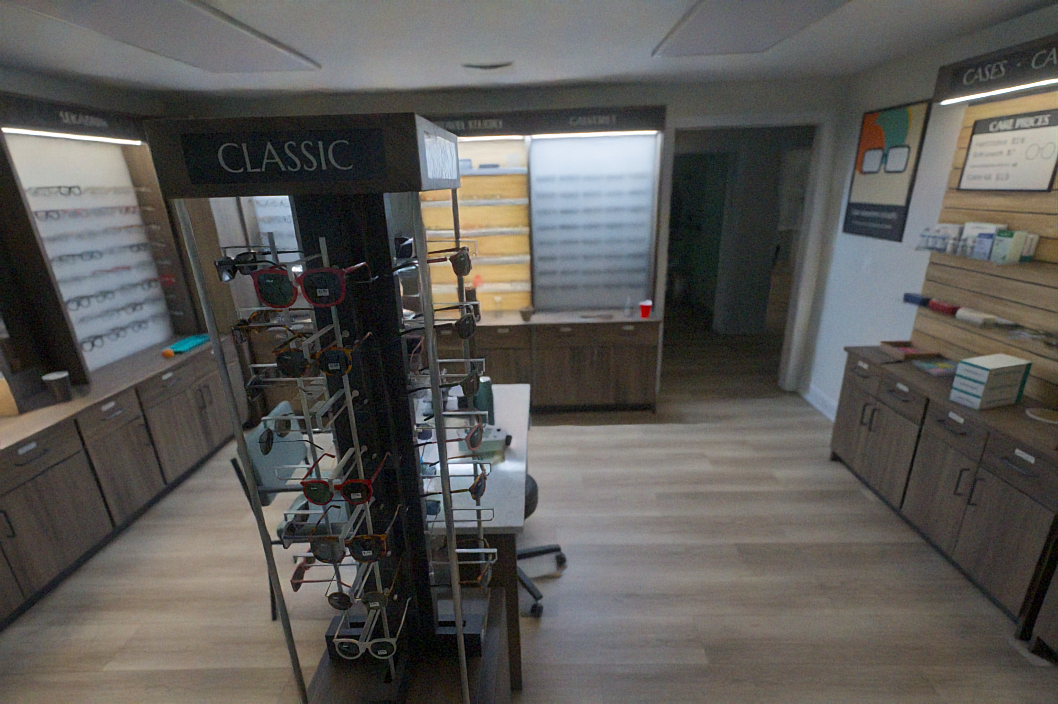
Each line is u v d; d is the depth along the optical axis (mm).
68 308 2783
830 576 2382
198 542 2754
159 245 3442
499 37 2329
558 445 3619
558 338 3838
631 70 3144
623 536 2683
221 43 2212
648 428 3822
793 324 4229
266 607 2311
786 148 5333
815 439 3593
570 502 2977
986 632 2084
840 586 2324
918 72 2969
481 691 1251
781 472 3211
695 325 6404
